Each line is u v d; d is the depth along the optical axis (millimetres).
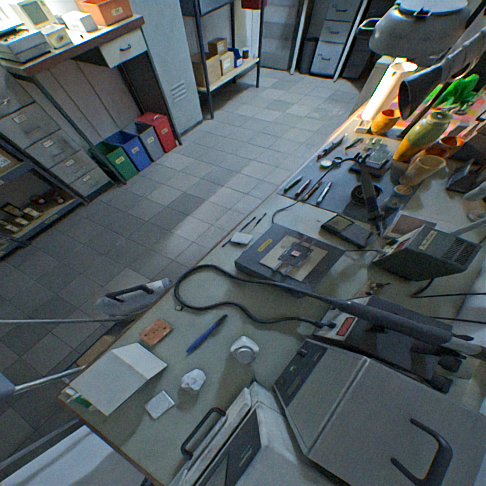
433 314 365
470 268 396
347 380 179
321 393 197
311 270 350
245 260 366
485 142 454
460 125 492
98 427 327
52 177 1297
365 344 240
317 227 459
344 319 287
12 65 897
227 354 360
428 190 481
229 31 1822
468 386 252
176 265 1318
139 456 308
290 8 1809
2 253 1371
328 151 548
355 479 147
